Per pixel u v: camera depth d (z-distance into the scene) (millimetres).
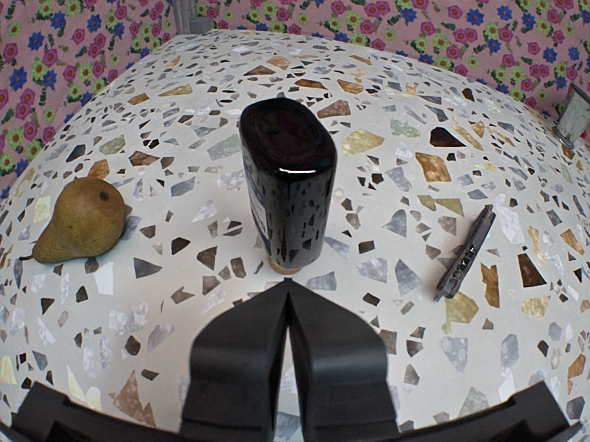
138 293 233
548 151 371
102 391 178
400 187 306
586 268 242
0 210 282
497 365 195
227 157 327
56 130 374
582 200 310
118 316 219
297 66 457
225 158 326
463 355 204
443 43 452
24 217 276
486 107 423
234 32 567
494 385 184
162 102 400
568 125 360
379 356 66
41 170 325
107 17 370
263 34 553
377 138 351
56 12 260
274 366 101
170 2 503
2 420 125
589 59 287
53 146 356
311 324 82
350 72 450
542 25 309
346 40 529
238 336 73
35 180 314
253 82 424
